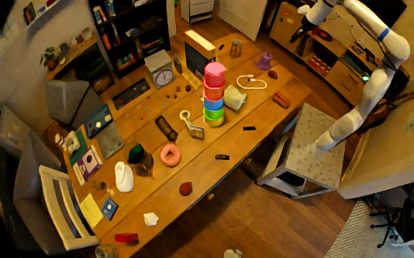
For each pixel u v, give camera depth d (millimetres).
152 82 855
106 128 647
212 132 808
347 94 2082
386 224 1366
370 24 429
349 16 1769
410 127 1093
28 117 627
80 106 779
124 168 566
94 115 655
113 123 670
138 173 625
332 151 978
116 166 557
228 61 1053
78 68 1037
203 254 1063
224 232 1199
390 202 1652
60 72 925
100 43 1247
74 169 487
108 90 1493
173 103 828
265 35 2559
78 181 487
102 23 939
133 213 535
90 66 1146
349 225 1429
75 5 644
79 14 760
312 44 2264
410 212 1148
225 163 753
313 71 2388
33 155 415
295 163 887
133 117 734
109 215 474
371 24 426
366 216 1503
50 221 370
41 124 875
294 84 1088
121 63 1528
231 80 982
